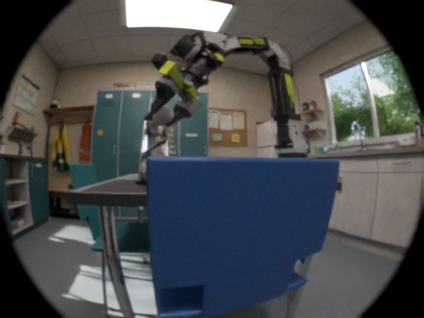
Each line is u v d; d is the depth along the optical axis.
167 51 2.689
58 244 1.356
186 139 2.607
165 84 0.365
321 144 2.501
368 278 0.784
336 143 2.291
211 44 0.437
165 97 0.382
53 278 0.789
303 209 0.359
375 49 1.295
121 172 2.366
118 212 2.336
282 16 1.736
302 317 0.660
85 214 0.688
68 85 2.536
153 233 0.275
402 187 0.876
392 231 0.908
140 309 0.779
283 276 0.379
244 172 0.305
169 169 0.270
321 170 0.361
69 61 2.319
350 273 0.945
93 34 1.841
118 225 0.990
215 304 0.334
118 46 2.320
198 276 0.309
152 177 0.264
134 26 1.876
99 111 2.285
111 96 2.330
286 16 1.719
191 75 0.414
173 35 2.262
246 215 0.318
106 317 0.597
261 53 0.585
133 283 1.051
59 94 2.486
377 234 1.062
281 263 0.366
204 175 0.286
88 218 0.726
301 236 0.371
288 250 0.365
